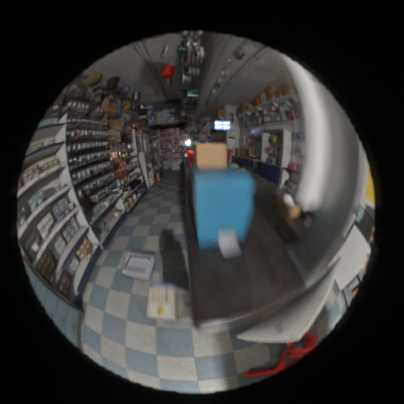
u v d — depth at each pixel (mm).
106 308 556
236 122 3499
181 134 5460
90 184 1029
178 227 1703
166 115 3275
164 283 933
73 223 837
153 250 1311
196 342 433
